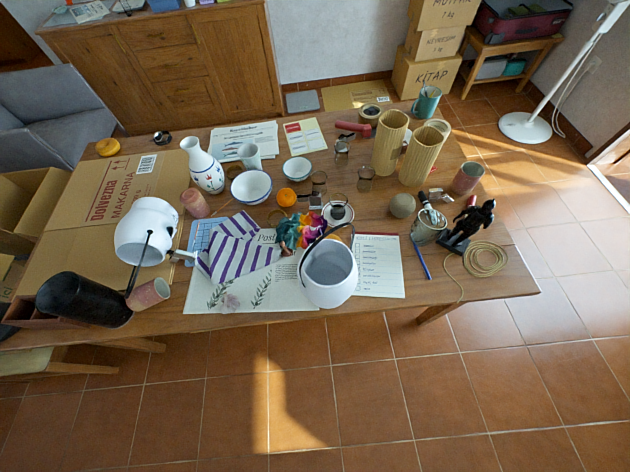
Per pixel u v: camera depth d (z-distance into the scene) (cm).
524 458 108.1
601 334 128.5
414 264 76.1
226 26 172.3
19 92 166.2
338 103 237.7
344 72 245.2
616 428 110.5
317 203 87.1
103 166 107.4
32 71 165.3
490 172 184.8
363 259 77.5
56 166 152.8
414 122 107.2
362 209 87.5
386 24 214.6
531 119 195.5
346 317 142.6
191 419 124.6
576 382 119.6
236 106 221.4
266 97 216.8
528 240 156.5
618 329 129.0
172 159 106.1
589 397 116.4
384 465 110.6
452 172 92.3
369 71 246.4
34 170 117.7
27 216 103.7
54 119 177.7
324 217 85.4
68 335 73.9
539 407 116.1
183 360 138.3
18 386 138.5
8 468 120.8
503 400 118.4
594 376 120.2
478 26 197.9
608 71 165.9
